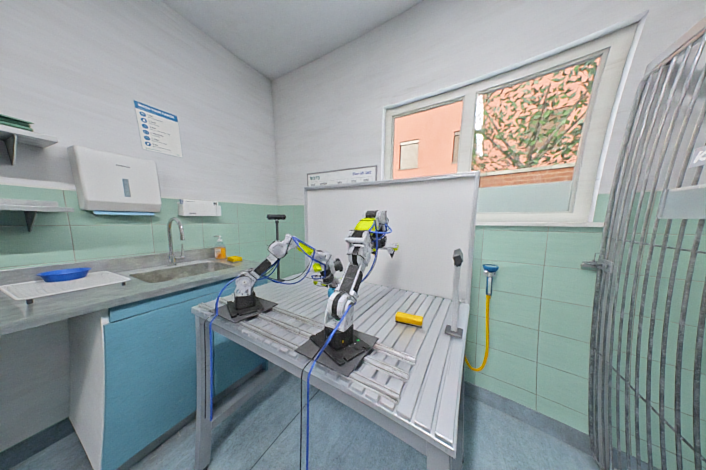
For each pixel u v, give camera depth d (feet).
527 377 4.497
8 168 3.886
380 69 5.529
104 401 3.437
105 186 4.284
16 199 3.921
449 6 4.690
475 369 4.787
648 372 2.833
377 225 2.858
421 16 4.968
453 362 2.191
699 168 2.442
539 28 4.039
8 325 2.749
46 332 4.178
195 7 5.310
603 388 3.654
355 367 1.984
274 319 2.908
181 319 4.011
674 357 3.640
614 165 3.697
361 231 2.613
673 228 3.507
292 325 2.735
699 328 2.310
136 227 4.934
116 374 3.449
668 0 3.474
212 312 3.080
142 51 4.999
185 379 4.165
